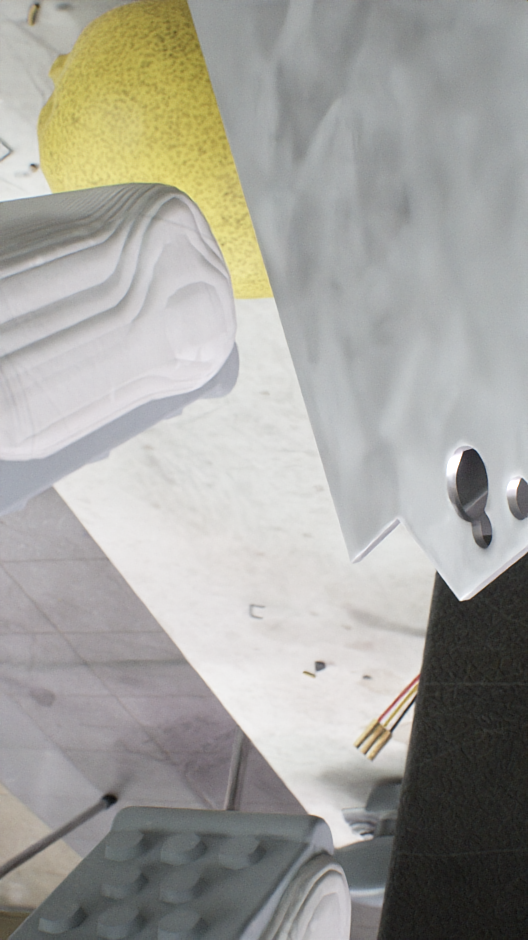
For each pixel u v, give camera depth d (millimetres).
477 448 245
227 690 768
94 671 2640
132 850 108
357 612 687
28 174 502
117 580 2382
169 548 671
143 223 90
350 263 275
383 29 260
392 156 260
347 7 269
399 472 266
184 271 93
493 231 238
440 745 474
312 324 288
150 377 89
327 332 283
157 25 397
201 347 93
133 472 630
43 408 80
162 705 2699
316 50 279
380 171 264
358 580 666
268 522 642
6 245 82
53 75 421
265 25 295
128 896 104
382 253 265
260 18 297
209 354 94
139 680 2638
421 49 251
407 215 258
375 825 812
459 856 452
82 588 2420
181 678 2605
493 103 235
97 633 2530
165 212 92
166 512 649
